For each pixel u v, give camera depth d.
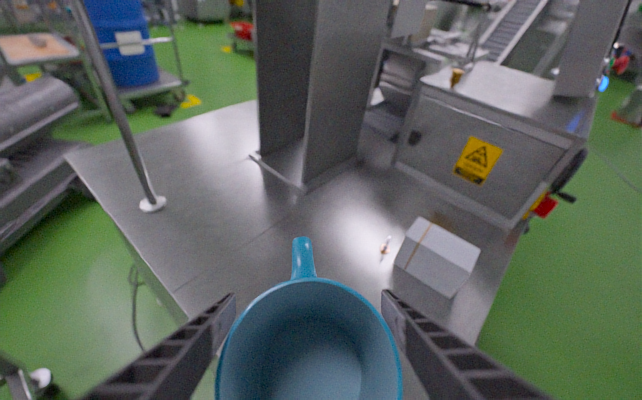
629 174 2.280
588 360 1.100
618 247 1.610
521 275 1.377
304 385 0.207
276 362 0.214
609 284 1.399
